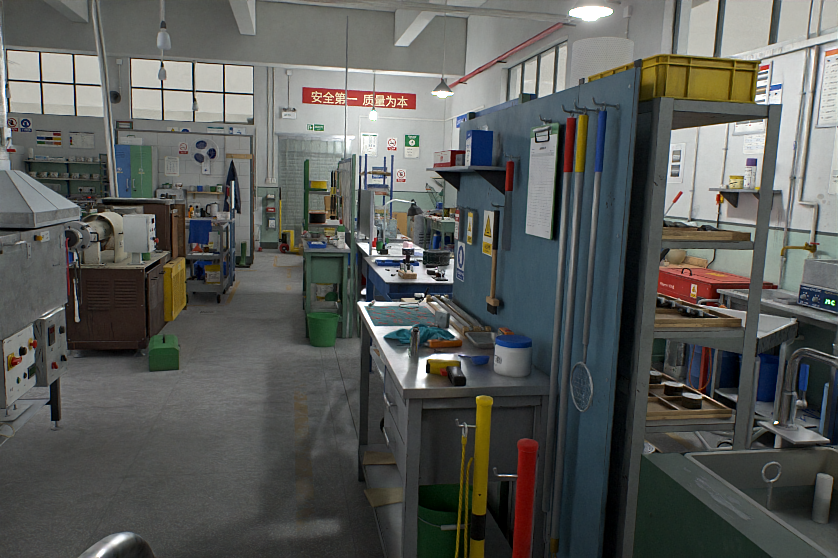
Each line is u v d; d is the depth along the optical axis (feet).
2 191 10.289
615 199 5.217
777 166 13.928
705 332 5.413
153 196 32.598
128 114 40.279
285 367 16.422
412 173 43.939
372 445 10.292
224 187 34.366
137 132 33.228
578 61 6.974
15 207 10.078
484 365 6.849
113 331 16.595
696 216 16.672
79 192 40.410
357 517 9.275
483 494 5.619
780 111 5.231
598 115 5.516
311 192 24.017
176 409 13.257
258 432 12.214
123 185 32.068
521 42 29.393
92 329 16.497
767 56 14.071
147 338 16.877
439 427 6.344
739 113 5.184
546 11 26.550
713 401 5.941
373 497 8.538
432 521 6.962
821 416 11.352
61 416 12.681
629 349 5.478
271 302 24.785
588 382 5.664
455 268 10.217
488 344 7.512
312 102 42.095
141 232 16.618
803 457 4.457
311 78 41.899
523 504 4.640
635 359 5.365
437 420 6.330
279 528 8.917
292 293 26.847
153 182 32.578
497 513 8.541
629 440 5.452
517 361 6.432
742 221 14.984
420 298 11.372
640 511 4.298
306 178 23.901
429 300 10.170
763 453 4.395
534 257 6.929
